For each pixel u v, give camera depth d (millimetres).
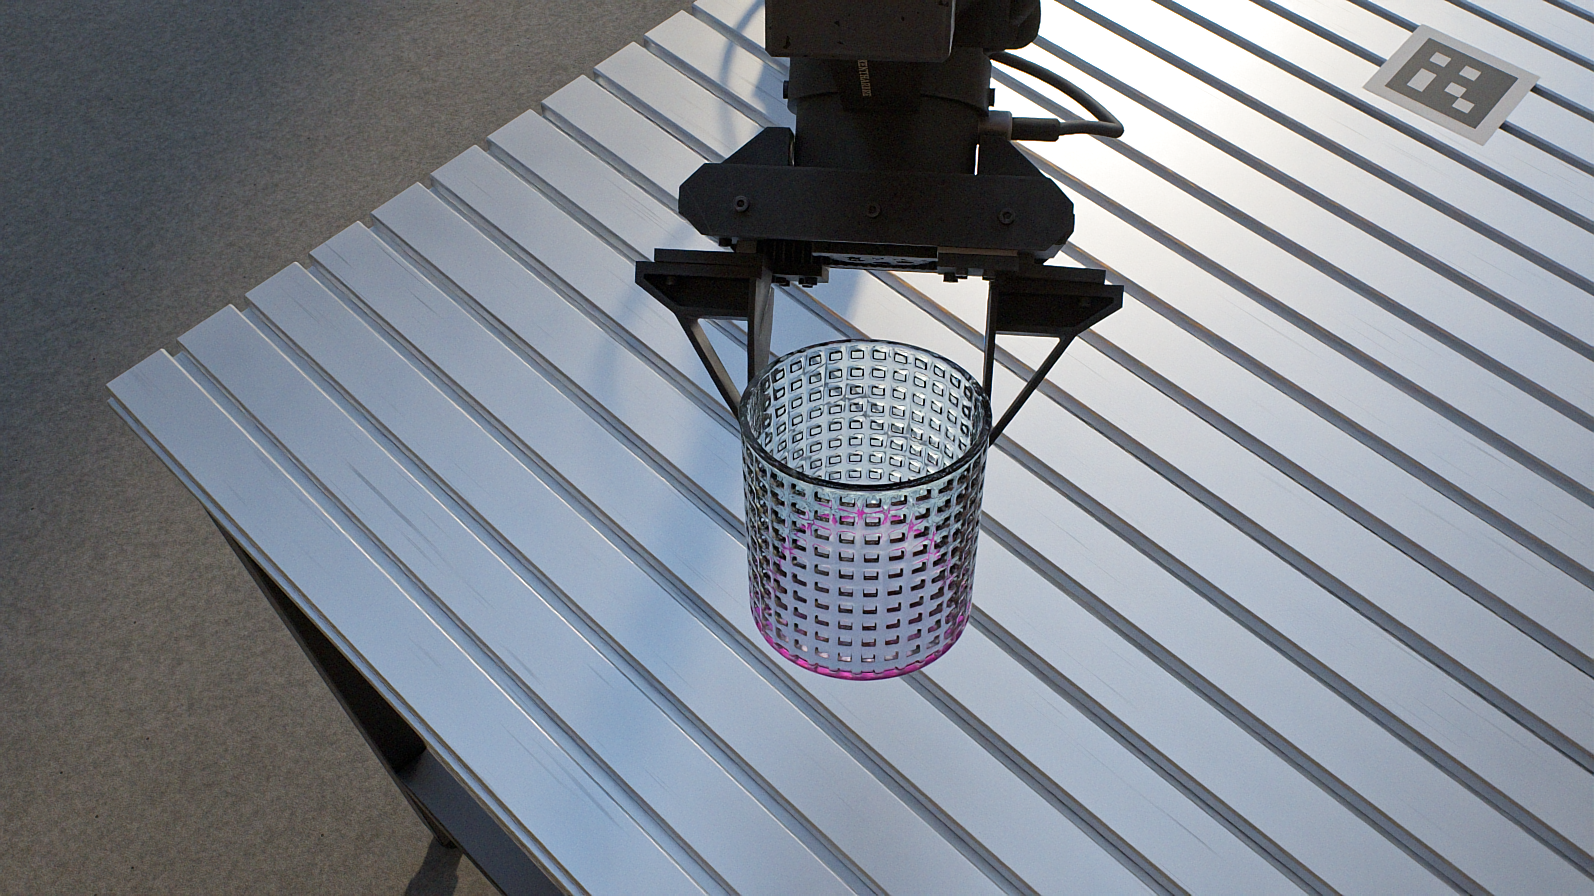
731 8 1013
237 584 1630
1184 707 697
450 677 711
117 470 1725
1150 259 868
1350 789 672
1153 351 827
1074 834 661
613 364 826
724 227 397
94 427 1763
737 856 657
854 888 659
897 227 392
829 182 394
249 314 868
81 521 1683
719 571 745
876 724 694
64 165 2035
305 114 2090
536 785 678
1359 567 741
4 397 1792
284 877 1432
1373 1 1008
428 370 841
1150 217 889
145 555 1655
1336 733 688
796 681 708
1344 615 725
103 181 2015
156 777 1496
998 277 411
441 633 726
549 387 817
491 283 864
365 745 1514
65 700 1549
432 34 2192
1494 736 686
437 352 833
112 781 1494
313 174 2017
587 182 913
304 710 1538
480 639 724
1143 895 644
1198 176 909
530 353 841
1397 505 763
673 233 886
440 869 1435
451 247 882
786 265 454
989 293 427
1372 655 712
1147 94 955
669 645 720
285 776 1495
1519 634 718
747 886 649
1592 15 998
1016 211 388
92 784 1492
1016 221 389
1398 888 644
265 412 809
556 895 1192
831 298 853
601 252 878
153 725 1530
